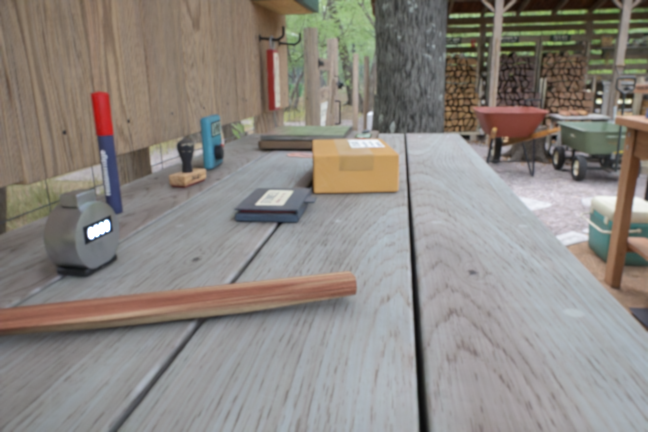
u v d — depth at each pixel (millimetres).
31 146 554
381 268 398
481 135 8466
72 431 219
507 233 477
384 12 2573
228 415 228
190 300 308
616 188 4529
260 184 709
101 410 232
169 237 481
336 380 253
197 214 560
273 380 254
